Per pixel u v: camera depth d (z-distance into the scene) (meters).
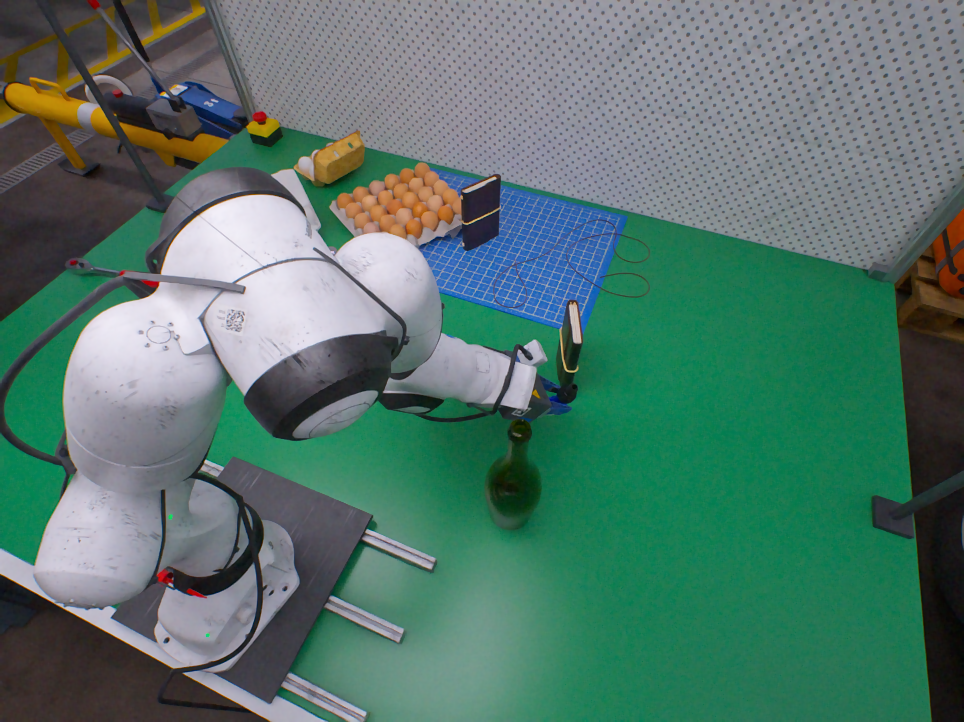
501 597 0.833
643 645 0.793
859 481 0.952
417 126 1.461
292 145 1.594
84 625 1.466
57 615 1.481
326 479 0.950
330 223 1.377
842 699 0.753
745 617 0.817
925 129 1.019
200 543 0.609
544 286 1.239
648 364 1.107
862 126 1.055
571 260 1.292
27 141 2.912
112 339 0.341
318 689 0.740
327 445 0.991
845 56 0.980
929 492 0.822
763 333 1.159
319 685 0.761
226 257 0.351
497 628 0.806
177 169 2.760
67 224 2.492
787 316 1.190
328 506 0.893
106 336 0.341
